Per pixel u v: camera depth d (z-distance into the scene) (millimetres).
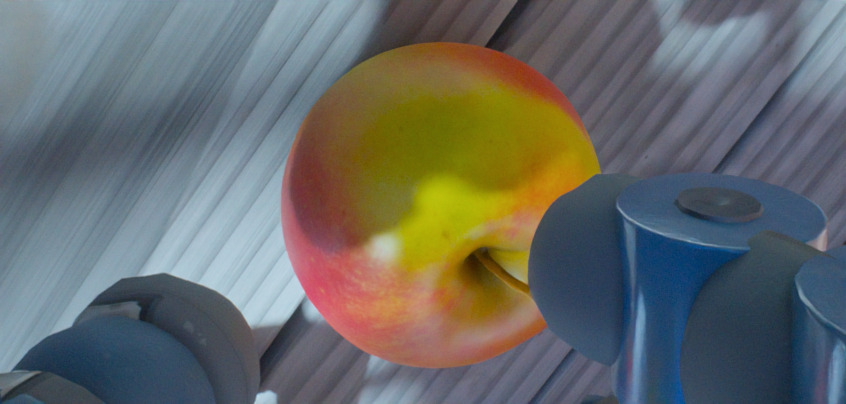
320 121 147
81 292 169
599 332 88
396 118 138
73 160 154
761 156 268
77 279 167
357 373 224
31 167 151
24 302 164
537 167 137
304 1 161
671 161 246
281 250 190
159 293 99
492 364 253
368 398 232
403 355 144
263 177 177
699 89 235
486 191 134
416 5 174
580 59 206
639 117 228
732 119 250
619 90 219
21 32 138
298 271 146
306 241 140
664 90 228
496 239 138
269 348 210
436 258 134
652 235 82
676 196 90
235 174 173
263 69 164
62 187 156
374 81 146
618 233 87
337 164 138
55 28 141
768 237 79
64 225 160
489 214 135
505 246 141
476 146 134
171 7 149
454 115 137
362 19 169
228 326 100
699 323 76
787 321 70
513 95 142
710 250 78
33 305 165
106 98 151
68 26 142
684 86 231
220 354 97
